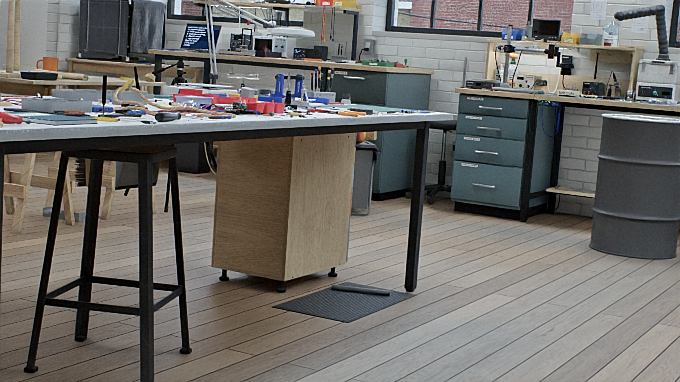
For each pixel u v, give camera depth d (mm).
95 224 3249
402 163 7214
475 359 3425
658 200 5496
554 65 7044
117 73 8113
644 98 6525
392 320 3858
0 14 8604
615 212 5565
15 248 4668
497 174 6592
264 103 3455
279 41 7700
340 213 4464
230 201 4232
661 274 5128
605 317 4142
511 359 3455
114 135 2528
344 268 4737
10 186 5026
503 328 3855
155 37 8337
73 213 5322
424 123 4247
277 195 4117
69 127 2394
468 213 6752
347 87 7003
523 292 4497
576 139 7009
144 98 3394
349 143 4456
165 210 5894
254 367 3172
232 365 3177
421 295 4302
